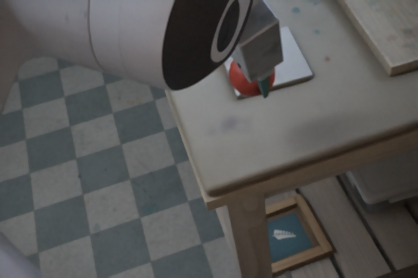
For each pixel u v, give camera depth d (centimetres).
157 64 30.8
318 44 85.7
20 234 176.7
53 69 223.9
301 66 81.8
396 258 124.1
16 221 180.0
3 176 192.4
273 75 65.6
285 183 75.2
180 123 80.3
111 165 189.3
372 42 81.9
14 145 200.7
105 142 196.2
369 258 124.8
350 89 79.1
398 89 77.9
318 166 74.4
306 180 82.4
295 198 134.4
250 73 52.0
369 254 125.4
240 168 72.9
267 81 59.6
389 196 123.9
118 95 210.1
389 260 125.0
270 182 73.8
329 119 76.2
